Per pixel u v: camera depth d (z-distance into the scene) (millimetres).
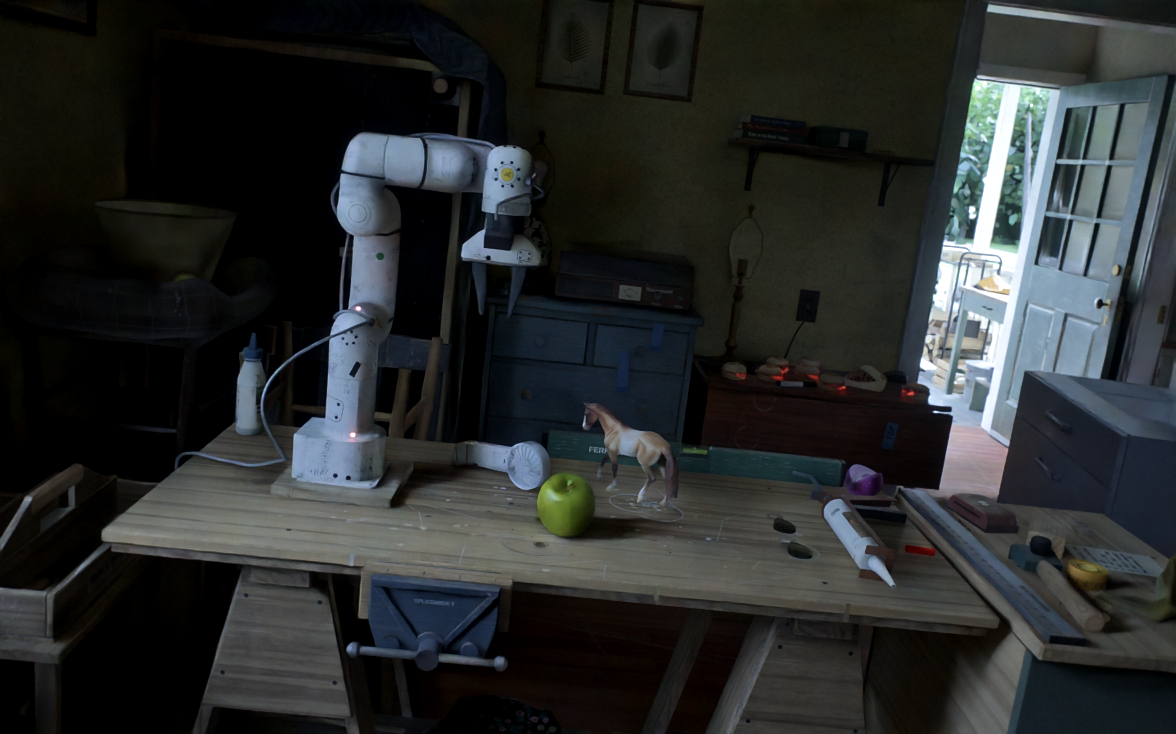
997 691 1457
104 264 2195
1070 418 2727
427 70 2501
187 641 1952
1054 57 5410
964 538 1699
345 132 2524
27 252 2111
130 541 1370
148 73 2613
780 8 3258
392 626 1346
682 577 1433
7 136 1989
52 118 2154
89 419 2035
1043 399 2956
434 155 1505
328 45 2512
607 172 3359
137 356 2738
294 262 2589
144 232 2058
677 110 3320
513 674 2617
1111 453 2435
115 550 1381
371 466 1610
